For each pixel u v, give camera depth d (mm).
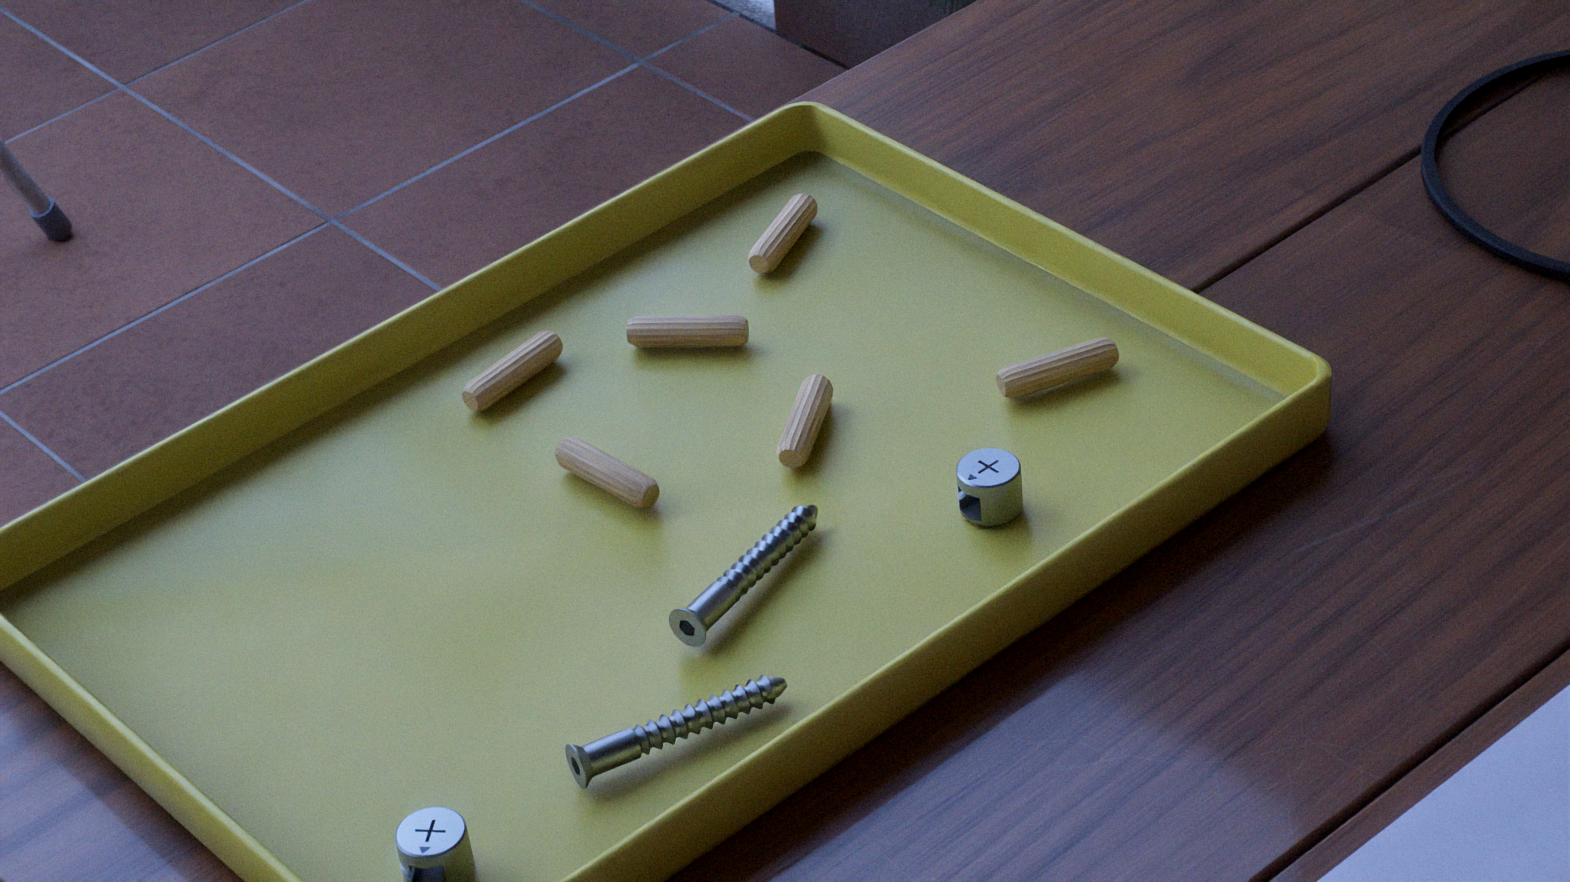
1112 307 785
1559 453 729
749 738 673
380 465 763
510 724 684
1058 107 870
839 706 657
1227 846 638
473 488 752
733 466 750
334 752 682
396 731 686
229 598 728
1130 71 881
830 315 796
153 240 2363
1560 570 696
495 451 763
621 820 657
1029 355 774
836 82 892
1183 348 769
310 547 740
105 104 2533
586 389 780
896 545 720
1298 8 900
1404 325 774
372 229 2347
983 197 808
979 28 908
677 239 830
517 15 2585
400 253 2317
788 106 849
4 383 2231
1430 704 666
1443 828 633
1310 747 659
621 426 767
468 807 664
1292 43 885
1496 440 735
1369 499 722
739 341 783
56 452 2160
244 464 768
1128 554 705
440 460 763
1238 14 901
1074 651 690
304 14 2620
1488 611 688
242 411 764
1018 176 844
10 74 2587
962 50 899
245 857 644
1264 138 847
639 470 752
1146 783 655
